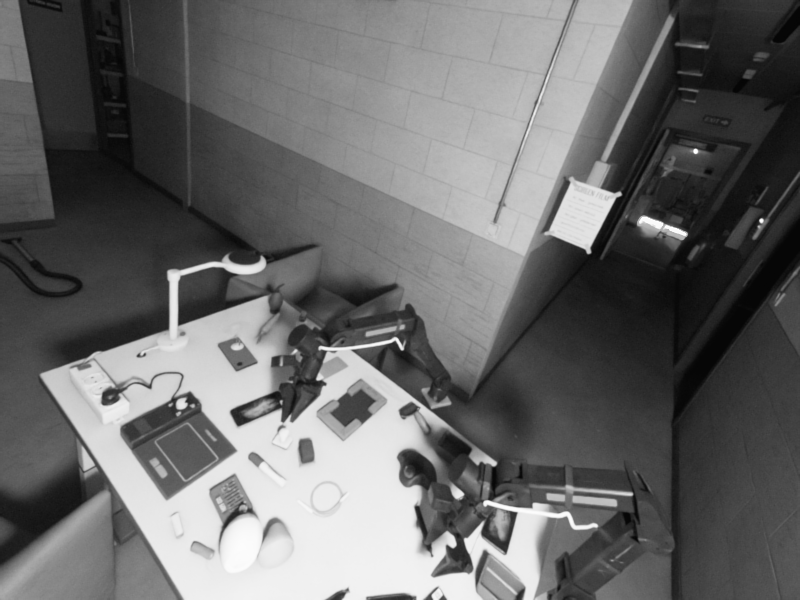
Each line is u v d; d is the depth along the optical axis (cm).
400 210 252.2
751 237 331.2
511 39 191.4
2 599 81.1
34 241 304.4
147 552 149.4
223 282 310.8
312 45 266.4
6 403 188.1
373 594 85.0
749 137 555.8
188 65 355.0
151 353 128.3
